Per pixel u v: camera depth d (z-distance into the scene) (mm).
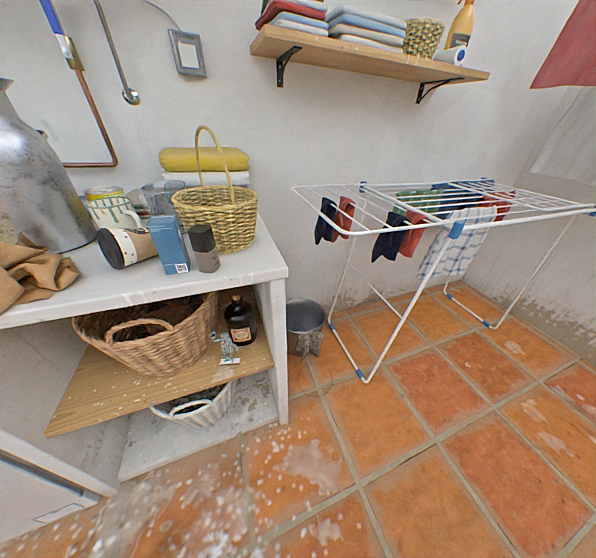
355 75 874
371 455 955
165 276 440
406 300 1828
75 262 461
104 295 385
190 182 613
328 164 1032
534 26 1030
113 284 411
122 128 716
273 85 797
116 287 404
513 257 1706
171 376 721
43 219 439
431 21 698
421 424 1067
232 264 489
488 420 1099
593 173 1057
